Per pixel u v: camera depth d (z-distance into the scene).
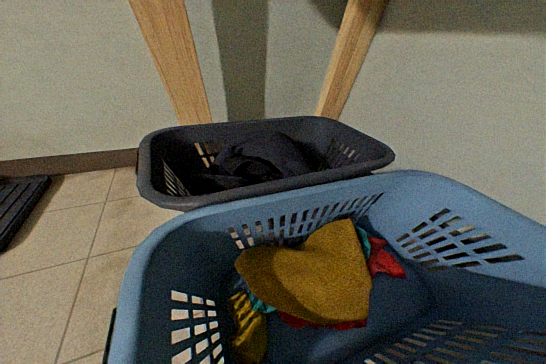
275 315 0.353
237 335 0.318
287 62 0.588
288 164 0.378
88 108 0.510
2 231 0.450
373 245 0.405
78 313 0.339
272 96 0.668
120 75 0.475
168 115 0.599
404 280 0.422
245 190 0.285
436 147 0.427
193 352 0.206
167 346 0.170
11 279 0.376
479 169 0.372
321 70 0.649
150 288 0.179
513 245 0.286
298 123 0.583
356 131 0.508
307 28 0.530
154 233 0.215
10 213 0.497
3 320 0.324
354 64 0.516
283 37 0.528
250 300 0.341
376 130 0.554
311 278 0.282
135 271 0.180
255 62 0.557
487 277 0.318
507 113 0.316
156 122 0.604
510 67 0.299
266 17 0.479
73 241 0.450
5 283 0.370
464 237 0.340
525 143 0.309
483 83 0.331
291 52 0.568
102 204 0.548
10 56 0.389
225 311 0.353
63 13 0.367
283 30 0.514
